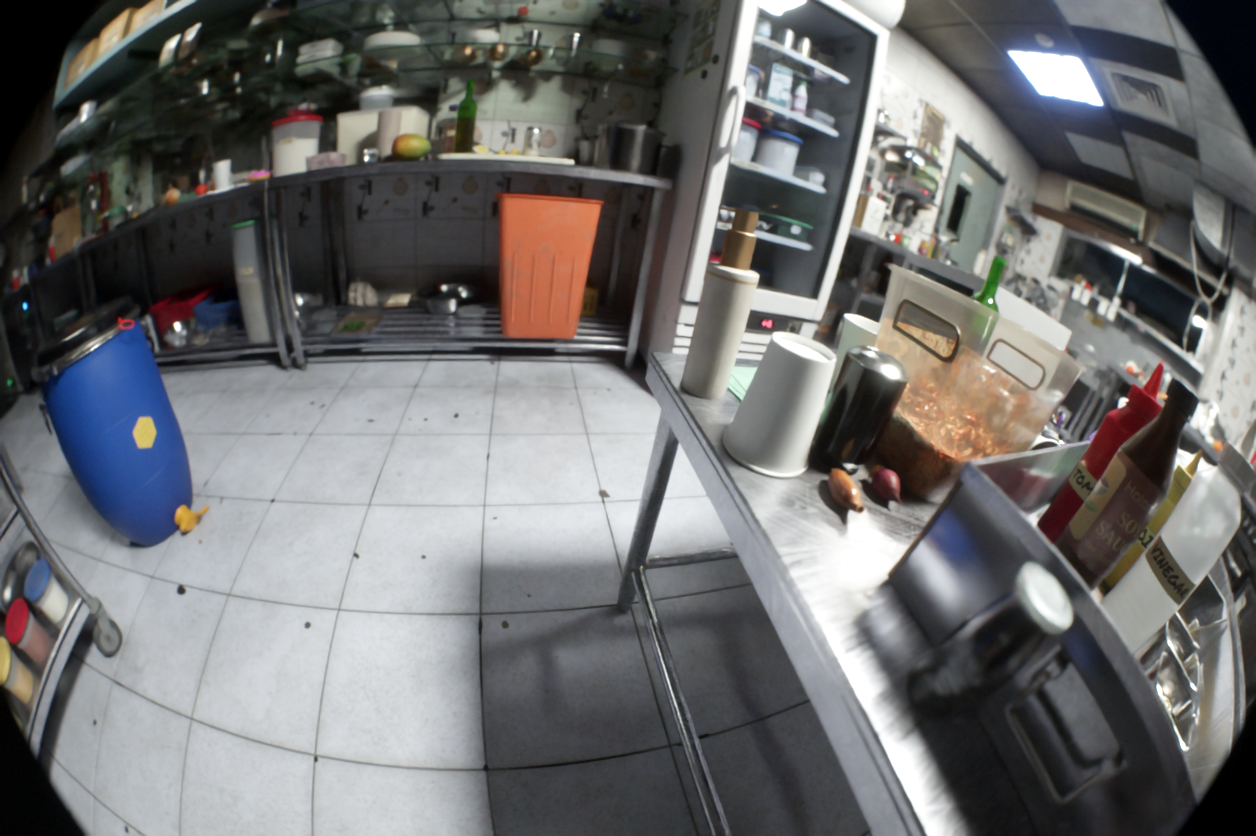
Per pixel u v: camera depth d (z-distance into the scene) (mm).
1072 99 892
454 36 1238
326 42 911
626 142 1275
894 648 200
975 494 186
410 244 1823
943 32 1210
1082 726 75
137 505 464
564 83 1536
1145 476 123
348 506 907
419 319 1695
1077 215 1903
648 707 647
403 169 1105
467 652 677
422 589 771
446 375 1569
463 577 824
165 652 376
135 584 436
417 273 1924
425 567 821
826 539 281
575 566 912
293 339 1329
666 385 477
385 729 498
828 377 305
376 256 1799
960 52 1315
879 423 319
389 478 1028
